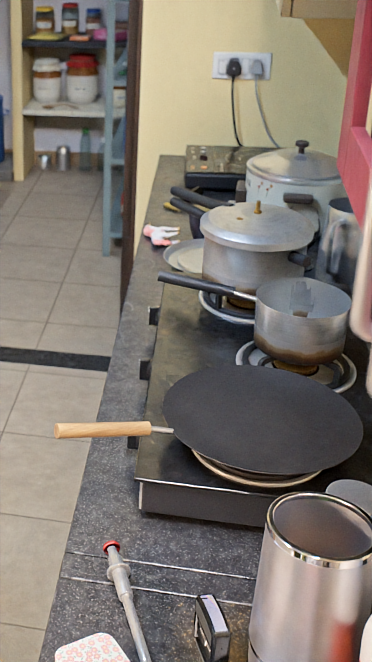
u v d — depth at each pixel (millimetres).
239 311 1694
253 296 1485
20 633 2167
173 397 1333
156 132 2902
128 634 1080
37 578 2335
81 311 3759
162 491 1241
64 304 3825
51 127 5605
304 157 2195
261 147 2755
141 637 1056
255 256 1603
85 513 1287
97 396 3143
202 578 1163
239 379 1385
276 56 2724
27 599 2268
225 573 1171
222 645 999
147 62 2822
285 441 1234
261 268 1610
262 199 2203
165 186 2622
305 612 903
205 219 1686
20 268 4188
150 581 1160
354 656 925
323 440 1233
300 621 909
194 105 2840
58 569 2364
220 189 2555
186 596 1138
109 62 3927
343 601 890
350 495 1080
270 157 2233
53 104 5306
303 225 1633
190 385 1366
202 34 2750
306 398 1331
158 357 1544
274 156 2227
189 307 1718
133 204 3018
